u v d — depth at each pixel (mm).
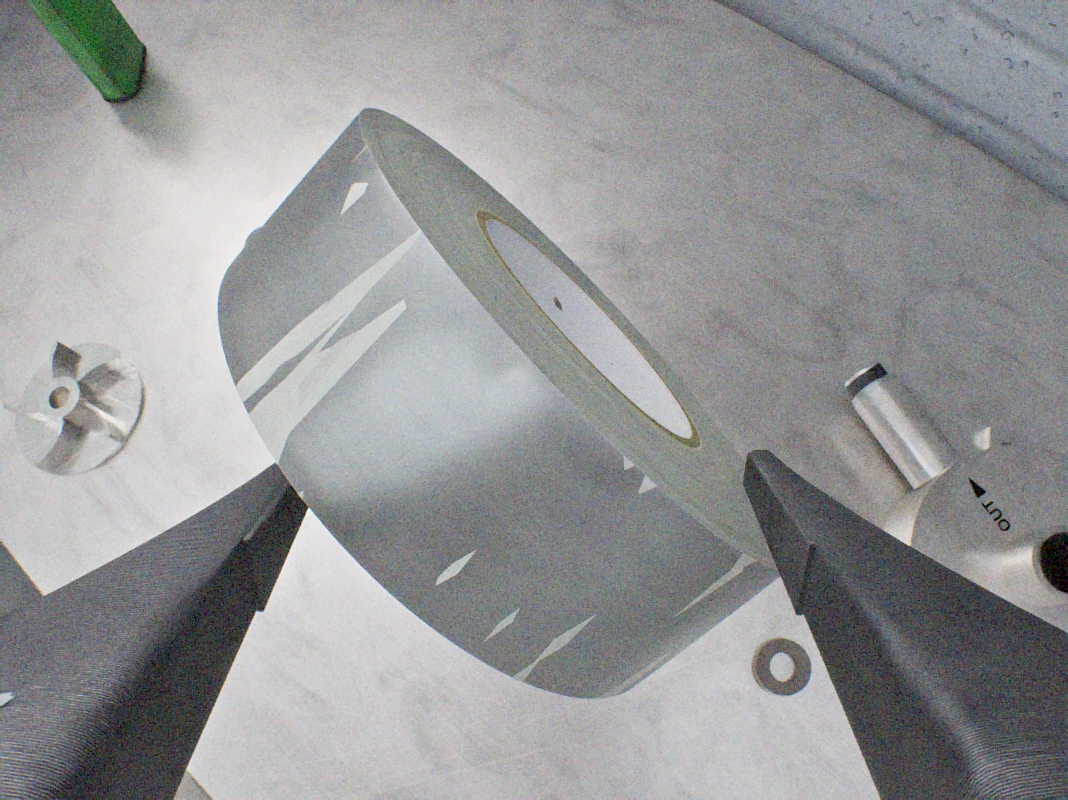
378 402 121
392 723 429
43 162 601
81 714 74
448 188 168
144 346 530
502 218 200
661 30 604
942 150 546
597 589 127
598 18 613
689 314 510
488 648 131
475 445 117
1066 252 509
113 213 575
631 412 145
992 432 459
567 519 120
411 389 119
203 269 550
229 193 573
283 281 134
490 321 114
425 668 440
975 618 93
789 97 571
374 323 121
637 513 121
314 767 423
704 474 158
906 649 88
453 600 126
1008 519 397
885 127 556
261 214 564
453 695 433
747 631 435
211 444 499
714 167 552
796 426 477
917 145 548
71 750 70
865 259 517
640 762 414
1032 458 408
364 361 121
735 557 132
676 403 205
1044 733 73
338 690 438
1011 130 525
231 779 423
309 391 126
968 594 99
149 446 502
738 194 542
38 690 77
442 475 119
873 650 93
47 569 475
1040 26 450
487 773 417
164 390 516
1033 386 476
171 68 627
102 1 571
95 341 534
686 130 565
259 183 574
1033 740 72
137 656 84
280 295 133
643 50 597
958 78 524
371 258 123
